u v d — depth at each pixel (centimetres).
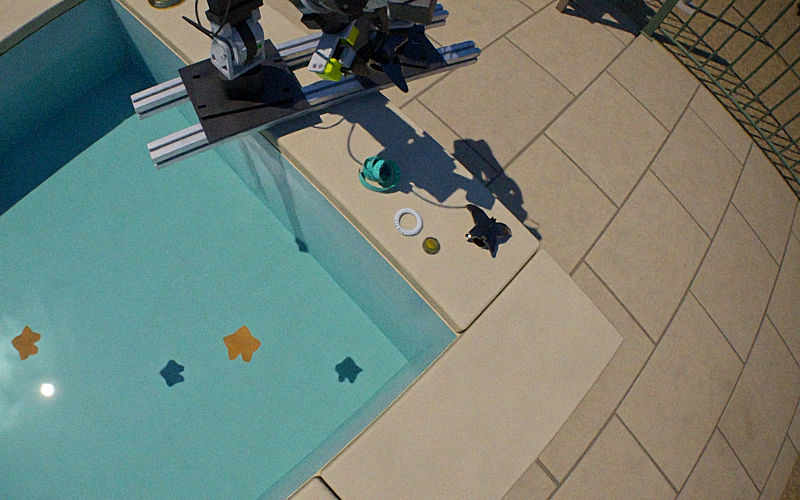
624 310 128.0
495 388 70.0
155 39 100.6
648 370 121.6
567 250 134.3
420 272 76.2
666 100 158.9
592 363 71.2
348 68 55.1
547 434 67.4
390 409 69.3
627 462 112.7
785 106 167.7
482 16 168.2
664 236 137.0
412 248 77.6
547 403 69.1
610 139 149.6
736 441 112.7
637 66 164.5
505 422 68.2
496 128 148.8
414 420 68.4
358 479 65.6
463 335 73.2
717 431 114.3
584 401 119.1
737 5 197.0
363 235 82.4
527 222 137.1
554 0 175.7
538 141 147.6
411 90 152.9
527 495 110.9
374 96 88.0
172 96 83.3
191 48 91.9
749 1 202.2
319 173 82.0
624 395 119.5
